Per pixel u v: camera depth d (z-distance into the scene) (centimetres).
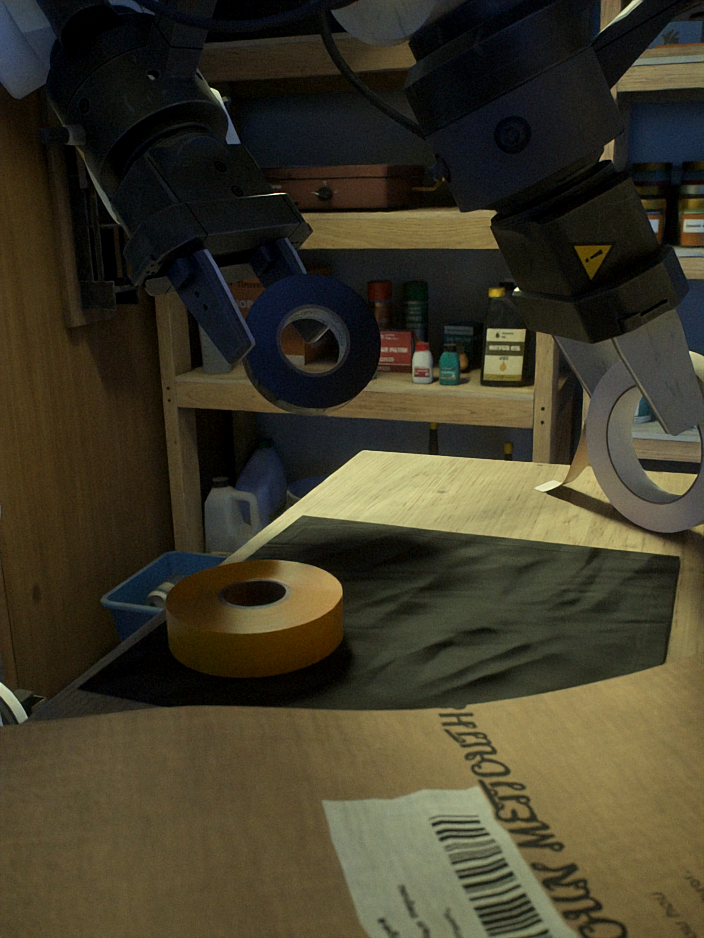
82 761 28.2
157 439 243.3
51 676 208.8
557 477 61.6
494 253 245.3
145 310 233.5
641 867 26.1
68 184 198.5
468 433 261.1
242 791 28.0
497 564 47.7
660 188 204.6
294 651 37.5
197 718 30.3
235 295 243.0
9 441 190.2
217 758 28.9
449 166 45.9
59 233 198.1
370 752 30.7
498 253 244.9
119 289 205.0
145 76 53.9
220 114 57.3
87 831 25.9
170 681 37.2
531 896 25.2
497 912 24.6
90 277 202.9
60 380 204.1
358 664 38.2
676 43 199.7
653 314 43.5
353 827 27.5
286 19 36.5
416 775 29.9
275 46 202.1
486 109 42.9
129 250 52.9
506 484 60.4
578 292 45.1
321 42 198.6
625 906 24.8
